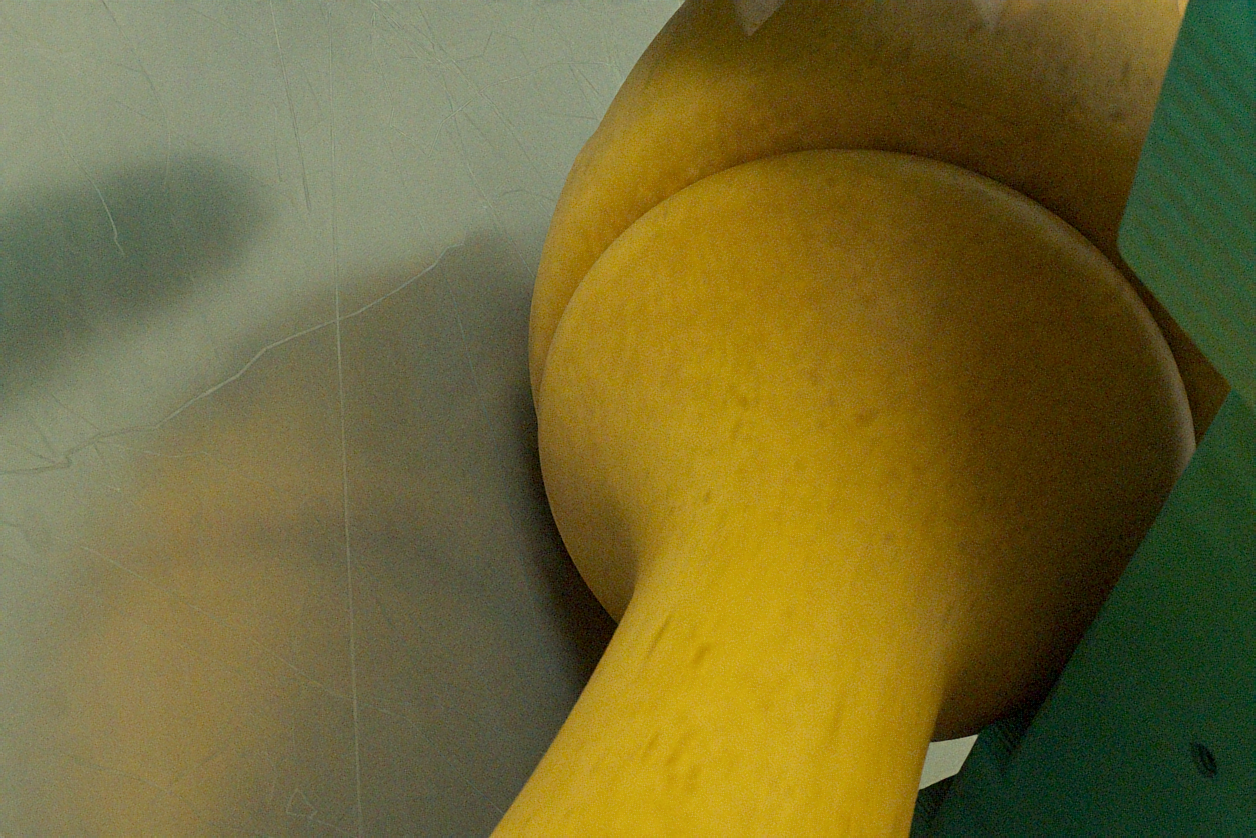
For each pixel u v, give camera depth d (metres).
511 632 0.149
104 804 0.118
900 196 0.135
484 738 0.141
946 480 0.130
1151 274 0.103
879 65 0.141
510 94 0.184
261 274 0.149
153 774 0.121
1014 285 0.134
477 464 0.155
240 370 0.143
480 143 0.177
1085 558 0.136
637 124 0.147
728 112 0.143
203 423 0.138
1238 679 0.123
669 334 0.137
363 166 0.164
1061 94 0.141
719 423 0.133
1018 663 0.138
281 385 0.145
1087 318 0.135
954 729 0.145
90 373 0.133
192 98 0.154
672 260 0.138
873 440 0.130
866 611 0.122
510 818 0.110
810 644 0.118
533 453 0.161
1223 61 0.093
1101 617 0.130
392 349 0.155
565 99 0.190
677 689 0.114
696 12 0.155
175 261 0.144
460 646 0.144
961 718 0.143
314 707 0.132
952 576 0.129
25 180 0.138
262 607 0.133
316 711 0.132
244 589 0.133
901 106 0.140
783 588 0.121
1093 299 0.135
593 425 0.141
